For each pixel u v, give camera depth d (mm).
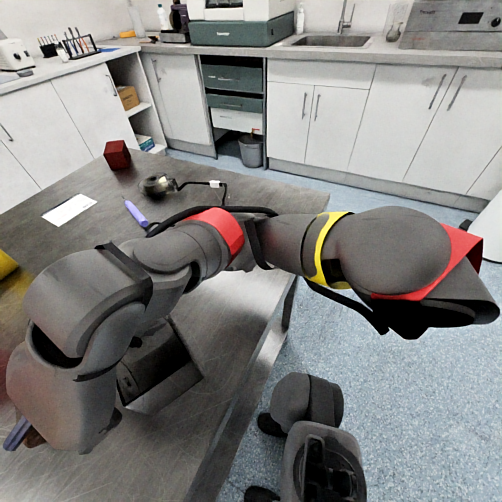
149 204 582
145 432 289
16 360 167
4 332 385
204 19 1688
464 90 1334
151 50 1940
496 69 1231
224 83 1908
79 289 129
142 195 608
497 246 1417
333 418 438
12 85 1370
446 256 148
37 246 509
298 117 1827
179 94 2147
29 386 165
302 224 226
